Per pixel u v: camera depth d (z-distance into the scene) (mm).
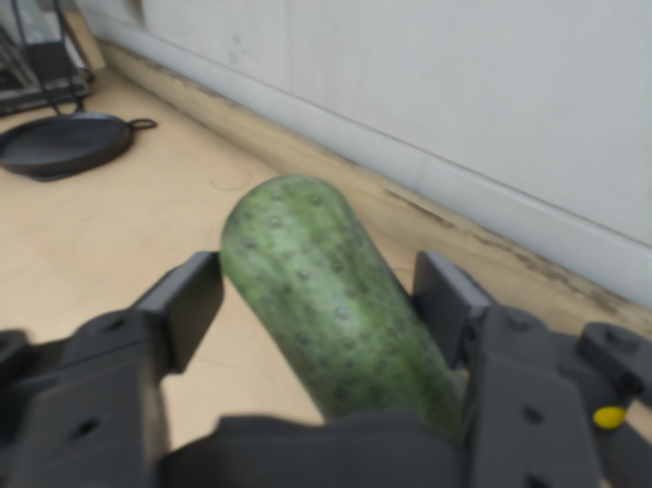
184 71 515
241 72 407
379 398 79
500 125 226
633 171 188
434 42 225
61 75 543
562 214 230
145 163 443
